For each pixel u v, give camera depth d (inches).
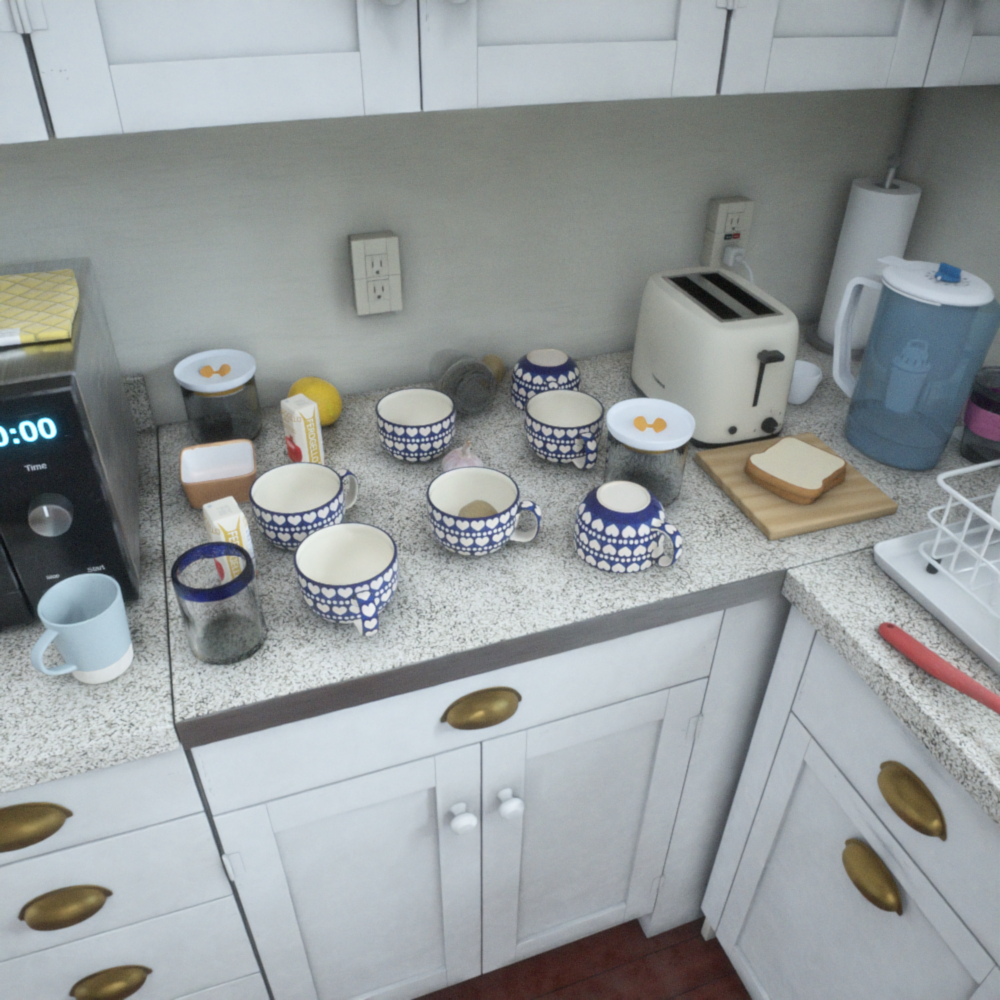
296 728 36.02
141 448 48.70
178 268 46.41
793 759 44.21
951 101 53.70
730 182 55.30
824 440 50.07
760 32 37.09
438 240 50.71
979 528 41.19
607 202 53.10
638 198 53.68
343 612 35.37
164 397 50.26
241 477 43.09
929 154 56.23
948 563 40.51
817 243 60.53
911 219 54.64
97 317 41.05
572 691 41.20
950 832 34.03
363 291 49.49
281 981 47.17
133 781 34.59
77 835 35.24
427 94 33.83
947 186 55.39
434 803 43.02
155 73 30.16
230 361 48.42
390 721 37.84
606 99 36.47
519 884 50.69
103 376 39.26
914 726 33.82
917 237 58.65
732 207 54.88
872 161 58.19
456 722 38.46
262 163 44.88
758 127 53.74
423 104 34.01
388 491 45.33
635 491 40.44
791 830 46.23
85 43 28.90
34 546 34.04
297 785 38.12
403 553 41.03
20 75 28.78
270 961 45.61
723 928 55.92
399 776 40.30
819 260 61.46
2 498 32.44
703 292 49.81
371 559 38.88
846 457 48.54
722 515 43.80
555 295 55.57
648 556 39.62
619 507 39.36
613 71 35.88
